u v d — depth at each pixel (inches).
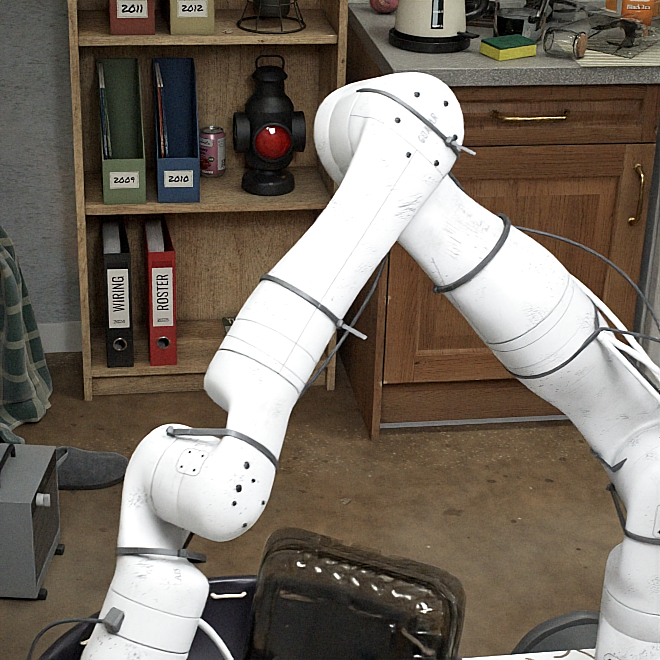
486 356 140.09
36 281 153.81
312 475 136.14
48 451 120.06
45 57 144.42
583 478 137.13
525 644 84.75
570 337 49.78
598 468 138.84
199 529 42.80
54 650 53.27
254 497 43.07
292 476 135.87
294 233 155.09
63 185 150.00
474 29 138.46
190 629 43.40
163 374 148.92
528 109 130.63
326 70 143.82
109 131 144.72
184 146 148.88
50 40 143.81
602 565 124.53
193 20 134.62
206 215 152.80
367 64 136.65
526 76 127.54
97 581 120.28
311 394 150.30
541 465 139.02
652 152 133.99
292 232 155.01
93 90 145.67
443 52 130.36
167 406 147.10
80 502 130.83
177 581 42.86
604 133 132.53
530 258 49.45
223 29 137.22
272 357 43.93
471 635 115.39
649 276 140.73
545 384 50.87
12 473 116.85
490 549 126.17
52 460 119.81
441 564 123.94
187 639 43.41
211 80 147.03
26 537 114.37
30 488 114.94
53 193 150.19
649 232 139.89
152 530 44.14
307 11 144.45
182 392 149.84
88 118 146.74
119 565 43.54
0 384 140.95
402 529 128.52
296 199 143.41
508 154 131.97
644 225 136.90
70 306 155.52
